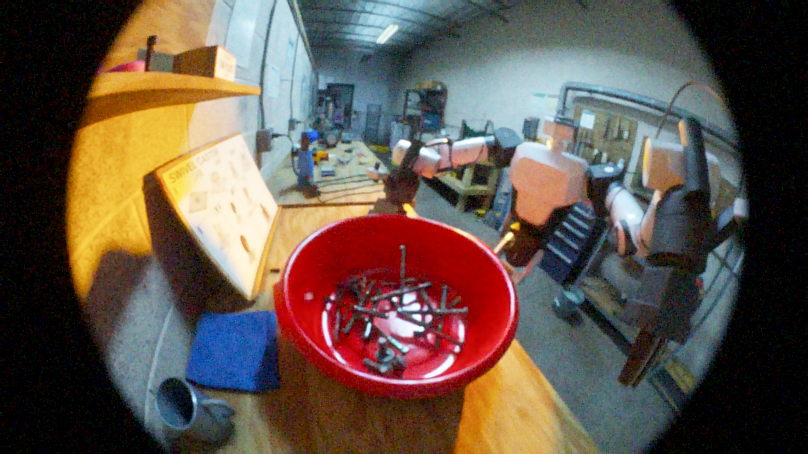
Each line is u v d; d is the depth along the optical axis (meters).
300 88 1.861
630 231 0.278
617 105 1.323
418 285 0.450
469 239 0.445
